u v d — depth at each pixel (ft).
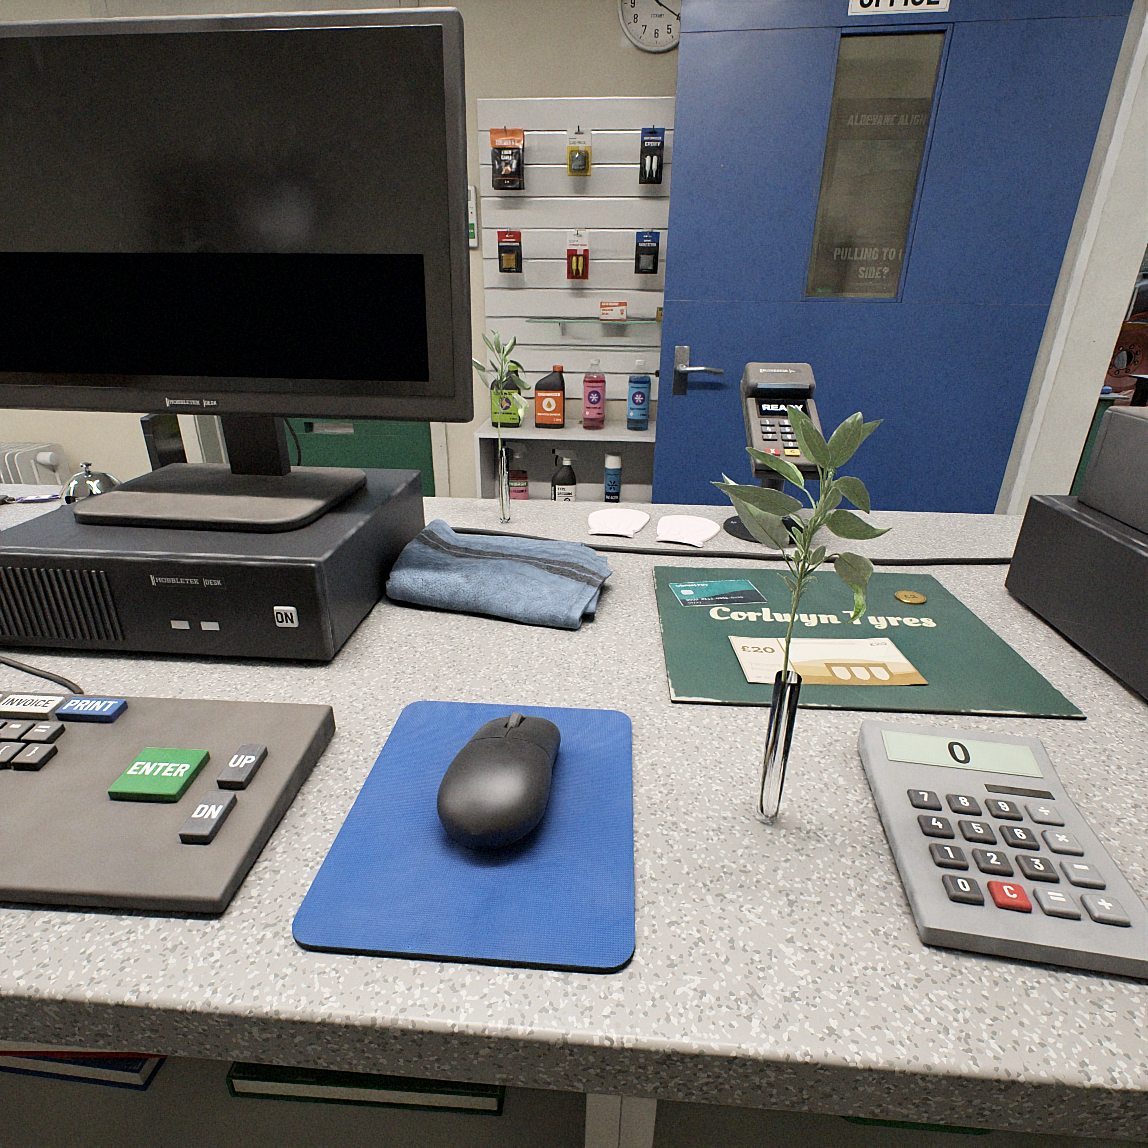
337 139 1.683
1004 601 2.191
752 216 5.730
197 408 1.944
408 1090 1.636
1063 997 0.968
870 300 5.860
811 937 1.053
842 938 1.052
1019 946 1.007
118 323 1.886
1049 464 6.336
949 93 5.214
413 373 1.839
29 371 1.959
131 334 1.892
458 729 1.516
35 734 1.370
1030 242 5.515
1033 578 2.088
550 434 7.917
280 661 1.806
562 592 2.061
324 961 1.009
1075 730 1.554
